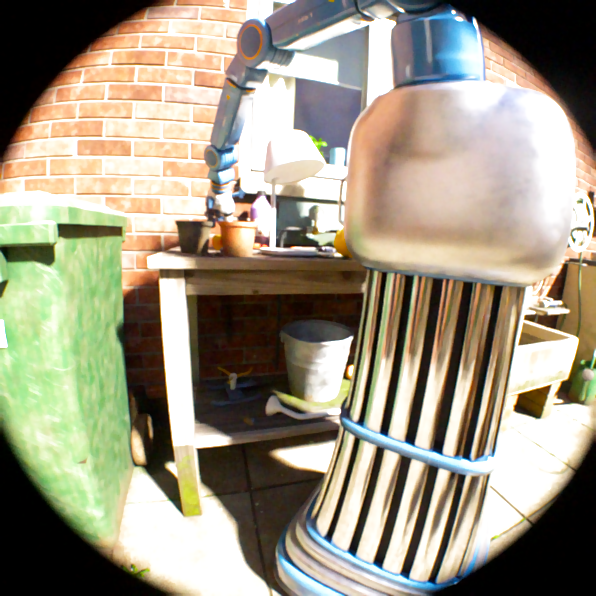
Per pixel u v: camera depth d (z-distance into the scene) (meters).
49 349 0.506
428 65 0.336
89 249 0.630
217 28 1.012
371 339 0.508
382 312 0.512
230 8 1.003
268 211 1.113
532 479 0.991
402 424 0.483
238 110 0.634
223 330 1.288
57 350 0.517
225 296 1.259
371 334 0.505
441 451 0.460
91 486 0.613
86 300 0.624
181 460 0.798
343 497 0.585
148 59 0.971
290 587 0.593
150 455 1.068
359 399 0.530
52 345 0.508
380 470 0.511
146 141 1.044
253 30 0.480
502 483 0.995
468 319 0.415
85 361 0.617
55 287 0.496
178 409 0.763
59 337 0.517
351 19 0.398
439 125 0.348
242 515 0.874
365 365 0.518
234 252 0.744
